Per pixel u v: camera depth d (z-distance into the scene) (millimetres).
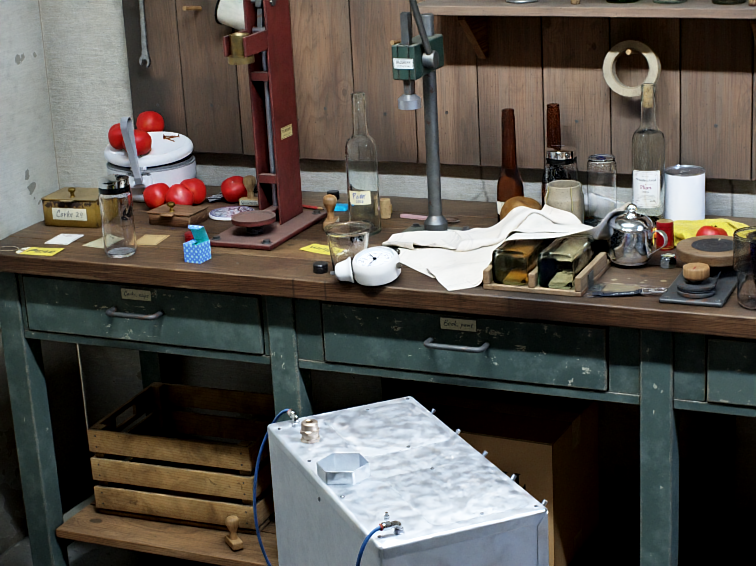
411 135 3434
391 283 2905
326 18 3432
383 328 2958
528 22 3248
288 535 2329
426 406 3250
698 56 3126
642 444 2811
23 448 3416
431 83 3084
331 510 2106
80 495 4102
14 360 3351
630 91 3141
